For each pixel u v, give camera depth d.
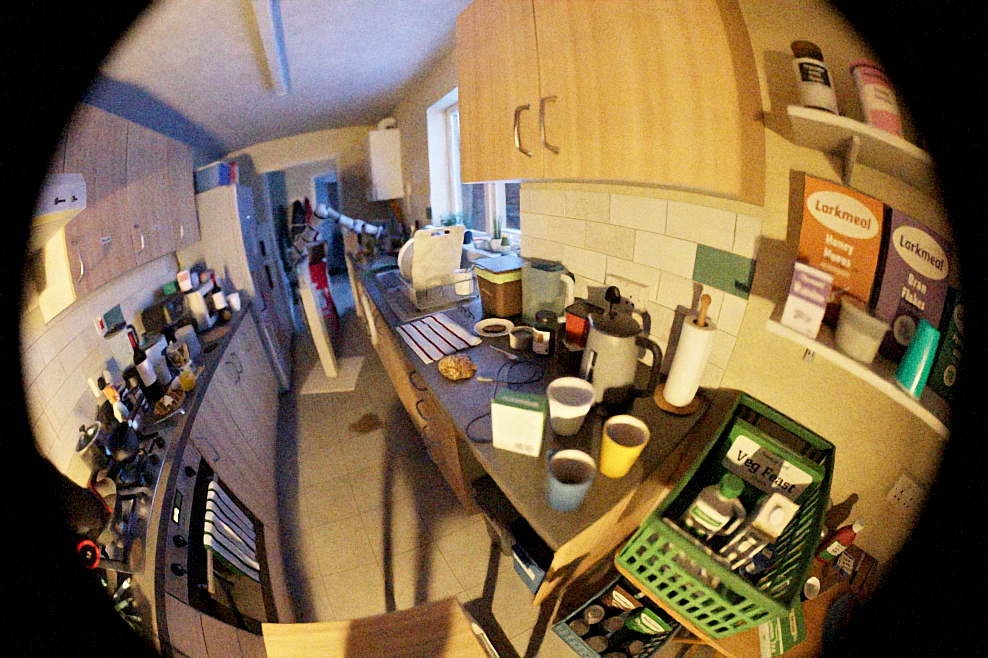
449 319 1.200
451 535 1.165
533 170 0.653
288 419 1.849
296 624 0.237
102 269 0.347
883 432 0.180
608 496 0.471
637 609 0.673
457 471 1.017
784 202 0.383
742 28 0.209
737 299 0.557
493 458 0.584
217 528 0.463
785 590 0.148
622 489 0.480
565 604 0.806
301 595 0.730
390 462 1.582
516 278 1.128
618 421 0.531
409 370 1.243
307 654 0.185
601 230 0.888
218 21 0.279
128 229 0.499
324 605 0.720
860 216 0.192
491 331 1.095
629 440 0.532
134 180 0.473
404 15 0.782
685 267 0.670
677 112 0.316
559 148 0.560
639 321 0.855
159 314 0.830
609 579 0.882
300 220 3.827
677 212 0.641
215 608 0.237
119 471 0.273
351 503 1.288
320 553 0.973
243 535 0.569
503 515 0.853
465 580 0.945
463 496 1.090
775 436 0.491
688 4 0.178
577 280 1.051
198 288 1.183
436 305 1.382
